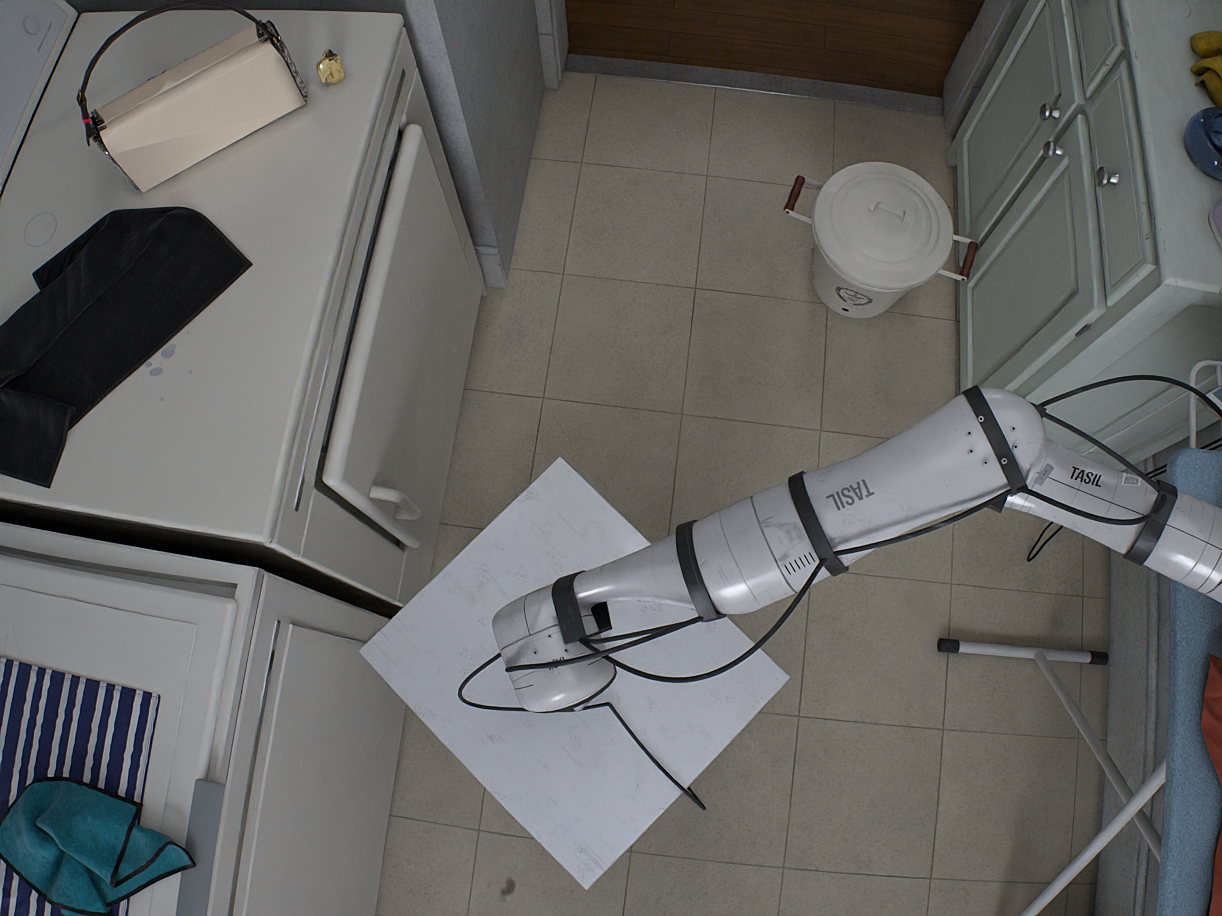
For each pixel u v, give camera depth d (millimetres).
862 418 1942
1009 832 1684
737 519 741
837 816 1704
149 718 882
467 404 1961
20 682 890
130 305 1034
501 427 1945
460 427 1946
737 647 1089
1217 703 905
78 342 1022
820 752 1741
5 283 1050
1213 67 1102
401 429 1344
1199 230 1068
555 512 1140
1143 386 1410
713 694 1073
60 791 850
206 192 1080
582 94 2194
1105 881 1614
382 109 1151
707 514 1885
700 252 2061
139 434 988
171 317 1028
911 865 1672
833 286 1901
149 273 1046
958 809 1701
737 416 1946
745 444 1928
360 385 1136
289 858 1093
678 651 1088
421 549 1666
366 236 1162
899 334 1998
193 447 982
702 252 2061
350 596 1537
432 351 1472
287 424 990
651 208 2096
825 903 1655
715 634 1094
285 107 1094
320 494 1109
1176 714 921
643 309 2021
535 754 1055
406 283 1277
